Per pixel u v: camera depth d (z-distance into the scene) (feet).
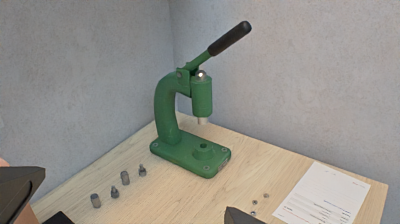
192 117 3.061
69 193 2.268
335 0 1.878
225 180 2.255
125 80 2.689
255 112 2.747
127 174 2.273
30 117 2.057
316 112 2.335
